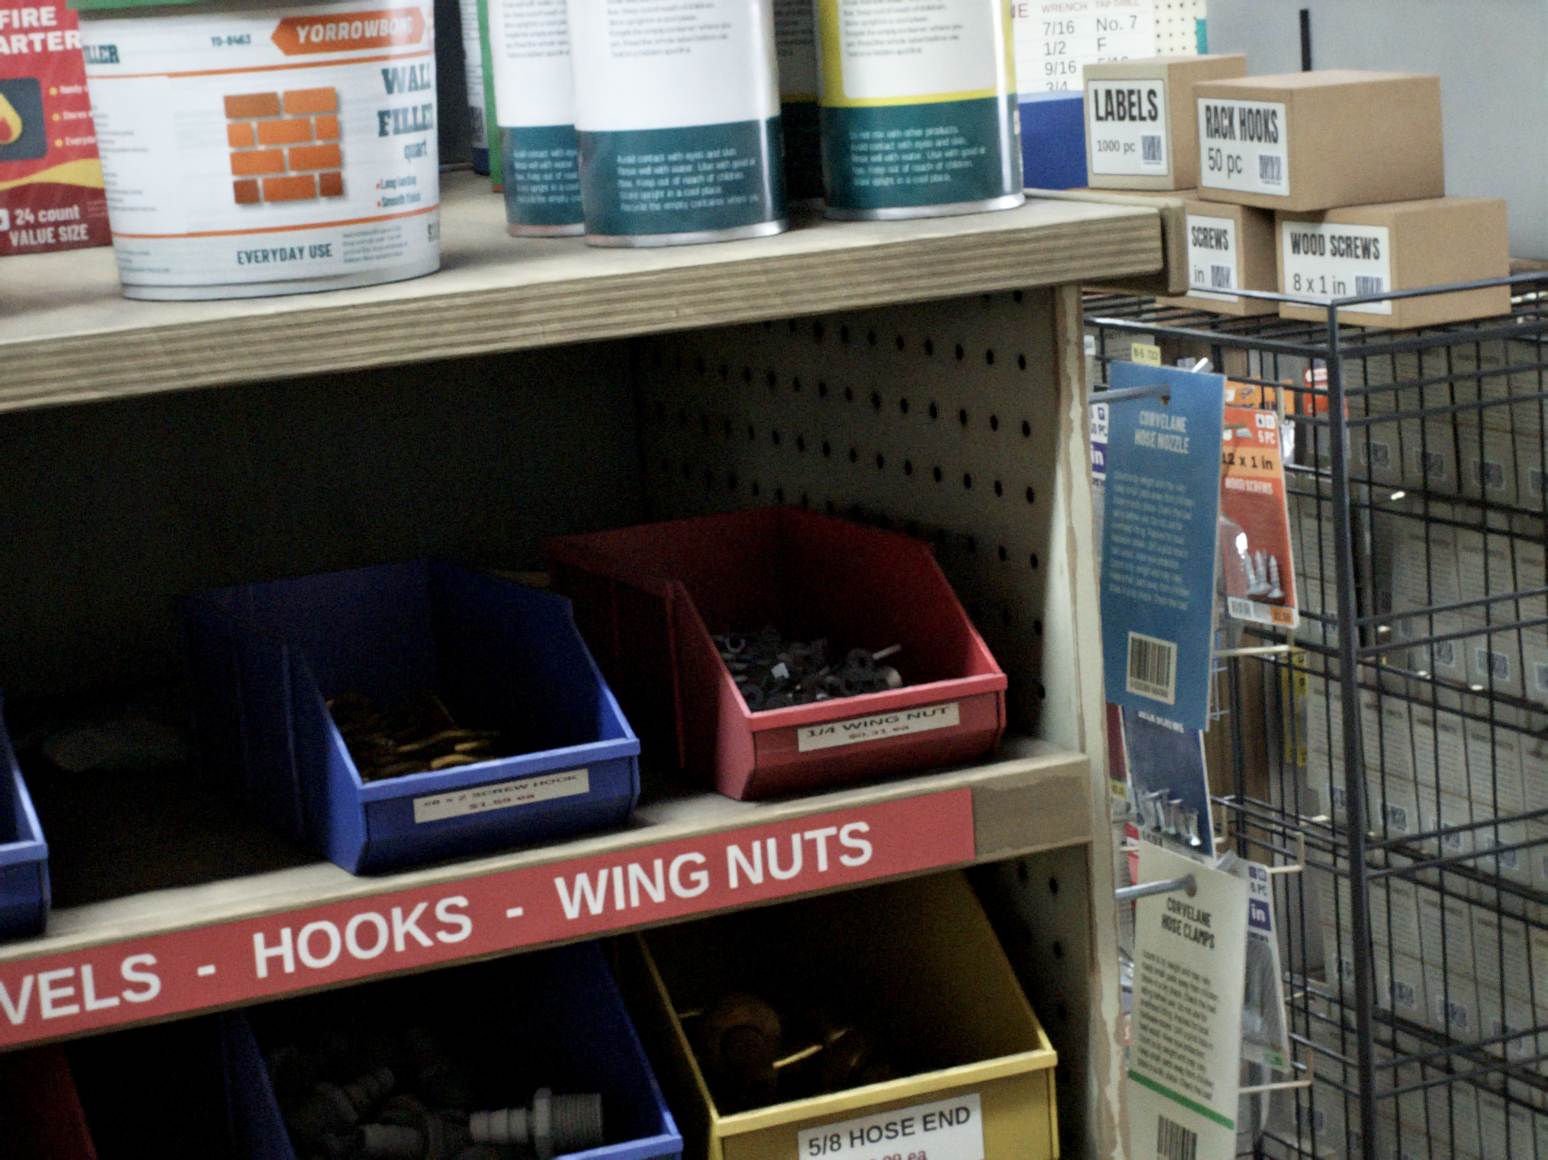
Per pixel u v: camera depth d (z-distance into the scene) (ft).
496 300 4.061
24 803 3.972
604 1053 4.492
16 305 4.217
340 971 4.085
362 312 3.997
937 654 4.576
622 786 4.231
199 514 5.375
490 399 5.544
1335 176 7.248
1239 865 7.173
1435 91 7.284
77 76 4.968
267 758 4.372
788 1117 4.384
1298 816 7.286
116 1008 3.980
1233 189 7.514
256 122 4.034
